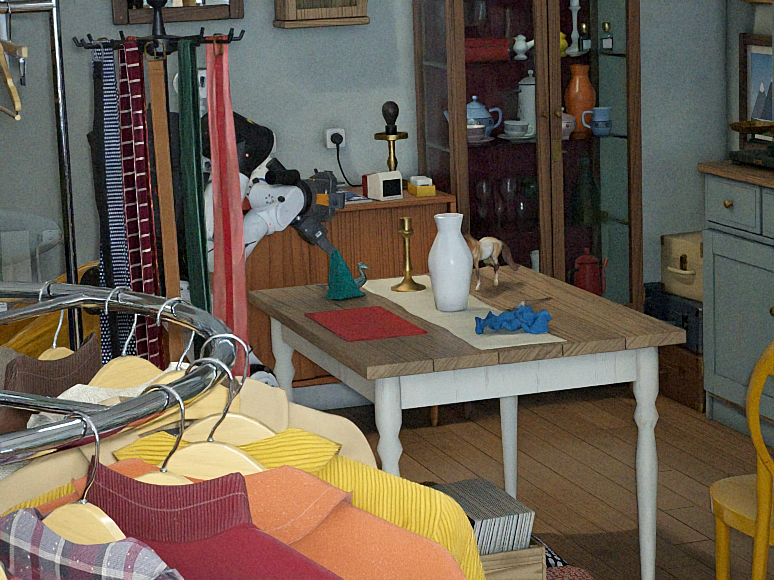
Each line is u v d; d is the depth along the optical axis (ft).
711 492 13.894
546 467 19.959
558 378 14.662
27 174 21.091
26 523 5.499
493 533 14.963
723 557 14.162
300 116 21.980
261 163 14.857
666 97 23.424
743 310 20.469
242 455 5.960
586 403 22.454
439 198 21.101
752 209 20.153
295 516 5.907
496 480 19.567
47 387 7.296
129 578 5.207
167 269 12.514
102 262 12.951
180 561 5.660
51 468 6.680
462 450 20.699
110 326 12.834
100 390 7.071
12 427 7.110
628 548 17.352
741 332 20.556
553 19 21.393
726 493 13.856
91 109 21.200
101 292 7.185
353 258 20.985
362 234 20.973
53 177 21.188
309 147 22.075
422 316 15.562
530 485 19.354
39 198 21.177
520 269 17.449
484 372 14.456
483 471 19.897
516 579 14.995
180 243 15.113
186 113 12.440
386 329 15.094
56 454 6.701
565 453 20.449
